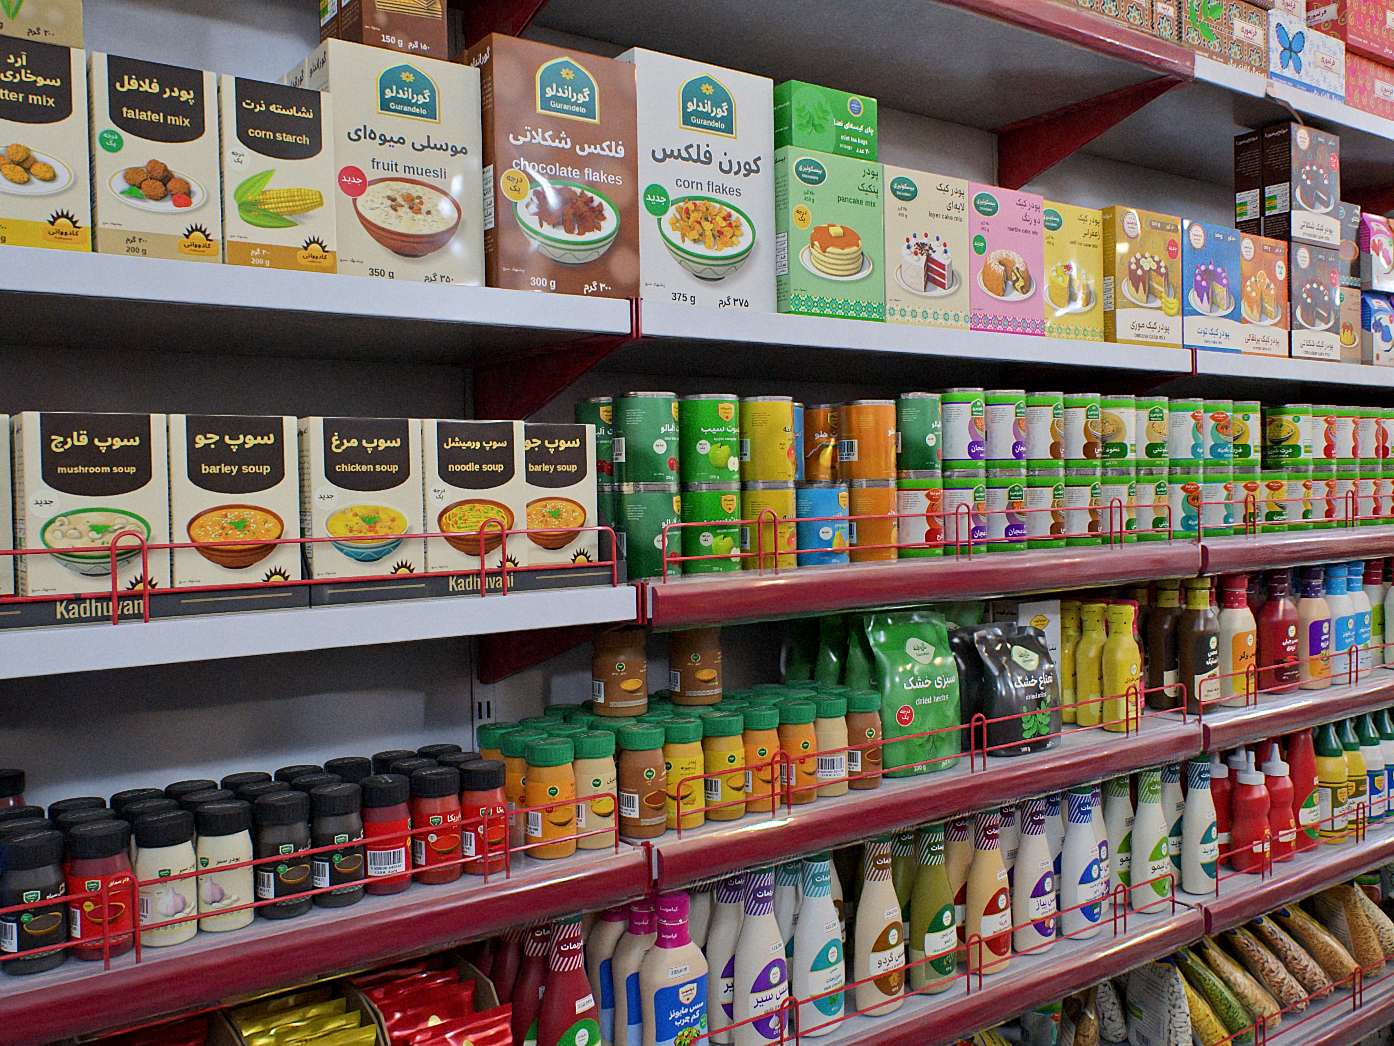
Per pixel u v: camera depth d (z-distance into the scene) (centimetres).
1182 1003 193.4
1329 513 213.8
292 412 141.2
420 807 116.6
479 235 118.9
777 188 140.9
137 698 131.7
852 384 193.0
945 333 152.7
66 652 94.8
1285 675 209.0
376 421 111.7
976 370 173.2
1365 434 223.1
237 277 102.2
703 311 130.6
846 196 144.7
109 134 97.7
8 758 124.5
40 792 126.3
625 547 130.9
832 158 143.3
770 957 140.2
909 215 151.1
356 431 110.6
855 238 145.6
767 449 139.5
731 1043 144.1
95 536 97.9
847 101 144.7
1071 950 171.2
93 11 128.6
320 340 125.2
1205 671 192.5
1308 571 214.0
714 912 145.9
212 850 104.6
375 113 112.6
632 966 136.1
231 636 102.1
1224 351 192.5
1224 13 191.8
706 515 134.7
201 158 101.9
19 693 125.1
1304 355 208.3
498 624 116.6
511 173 118.8
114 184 98.0
